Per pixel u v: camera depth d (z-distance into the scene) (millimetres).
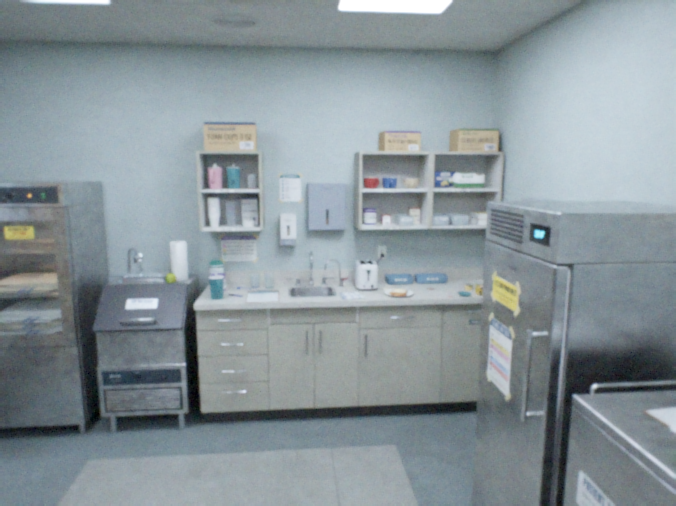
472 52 3818
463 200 3983
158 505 2700
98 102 3638
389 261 4034
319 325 3465
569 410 1750
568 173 2848
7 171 3661
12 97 3581
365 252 4004
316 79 3748
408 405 3702
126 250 3833
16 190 3061
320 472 2994
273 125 3776
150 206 3794
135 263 3855
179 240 3856
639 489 1234
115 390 3354
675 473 1130
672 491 1125
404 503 2716
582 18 2689
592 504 1430
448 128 3898
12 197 3066
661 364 1752
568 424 1759
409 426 3530
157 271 3881
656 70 2151
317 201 3802
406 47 3706
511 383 2002
